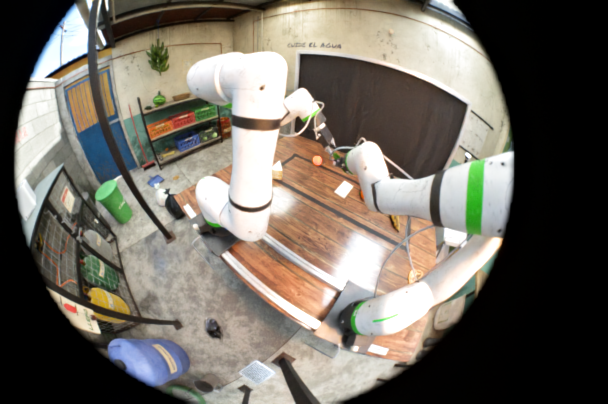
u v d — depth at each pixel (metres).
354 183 0.936
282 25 1.797
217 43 2.397
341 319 0.277
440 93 0.457
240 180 0.331
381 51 1.122
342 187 0.896
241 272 0.472
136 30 1.160
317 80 1.149
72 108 1.299
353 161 0.425
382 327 0.123
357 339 0.171
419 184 0.202
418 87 0.582
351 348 0.158
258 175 0.323
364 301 0.280
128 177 0.824
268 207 0.383
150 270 0.976
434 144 0.637
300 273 0.490
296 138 1.502
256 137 0.277
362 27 1.094
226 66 0.247
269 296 0.395
